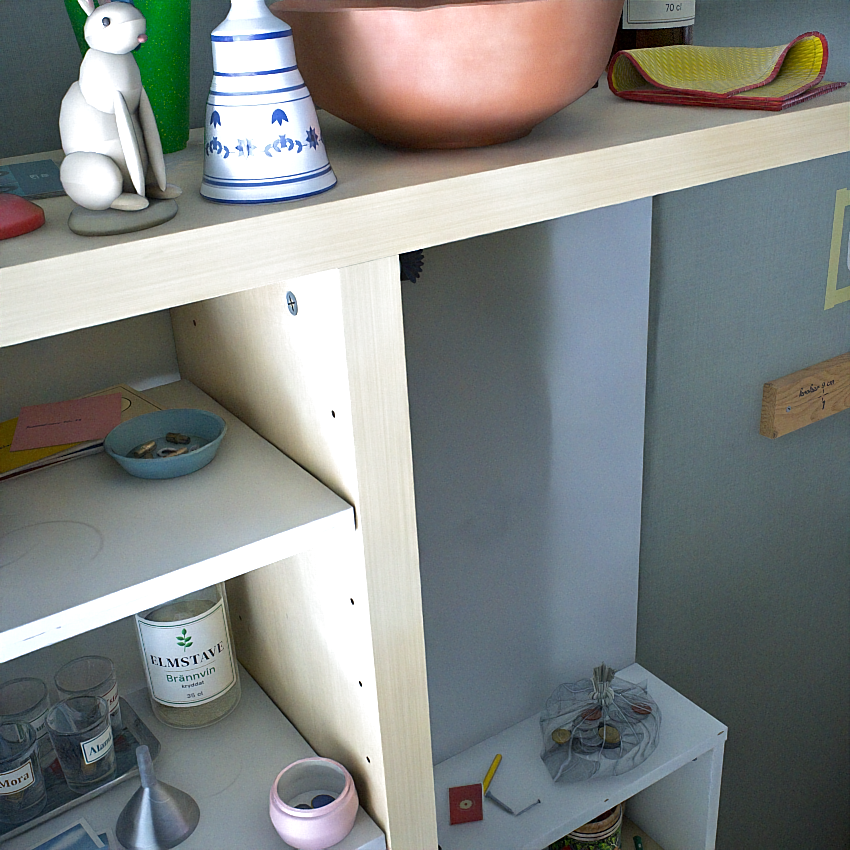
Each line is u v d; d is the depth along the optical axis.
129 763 0.800
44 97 0.742
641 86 0.804
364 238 0.559
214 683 0.824
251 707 0.857
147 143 0.506
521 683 1.159
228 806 0.760
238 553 0.585
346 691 0.719
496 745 1.146
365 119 0.632
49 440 0.700
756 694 1.543
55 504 0.641
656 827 1.290
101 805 0.766
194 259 0.510
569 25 0.591
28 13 0.718
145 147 0.509
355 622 0.671
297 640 0.775
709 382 1.247
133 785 0.783
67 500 0.645
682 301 1.175
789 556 1.469
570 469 1.089
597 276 1.020
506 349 0.987
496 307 0.964
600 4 0.600
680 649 1.397
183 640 0.796
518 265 0.962
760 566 1.437
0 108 0.728
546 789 1.084
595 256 1.010
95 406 0.747
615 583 1.191
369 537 0.629
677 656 1.398
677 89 0.748
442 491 1.002
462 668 1.098
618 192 0.647
